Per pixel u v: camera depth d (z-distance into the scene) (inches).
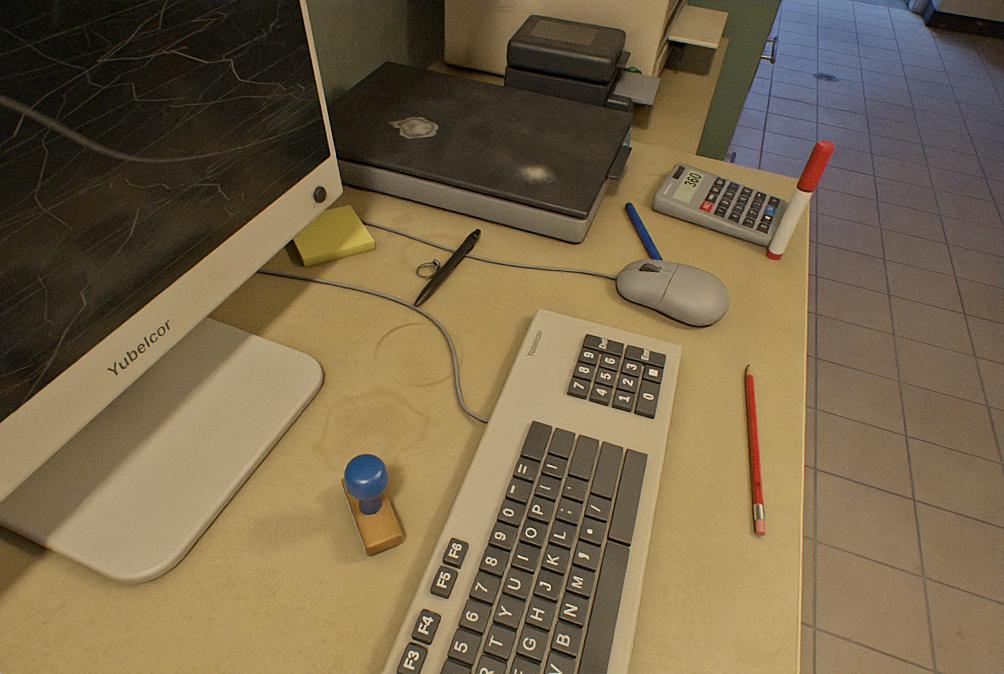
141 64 14.25
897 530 51.86
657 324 24.19
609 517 17.57
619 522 17.24
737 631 16.22
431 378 21.57
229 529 17.30
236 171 17.88
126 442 18.49
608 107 35.58
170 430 18.88
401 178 28.07
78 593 15.87
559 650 14.83
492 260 26.12
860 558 49.92
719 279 26.38
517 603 15.52
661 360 21.66
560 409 20.16
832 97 112.42
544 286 25.36
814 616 46.46
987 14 136.36
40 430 14.35
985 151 101.24
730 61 53.83
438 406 20.74
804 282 26.60
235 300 23.69
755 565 17.52
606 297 25.12
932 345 68.02
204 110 16.25
